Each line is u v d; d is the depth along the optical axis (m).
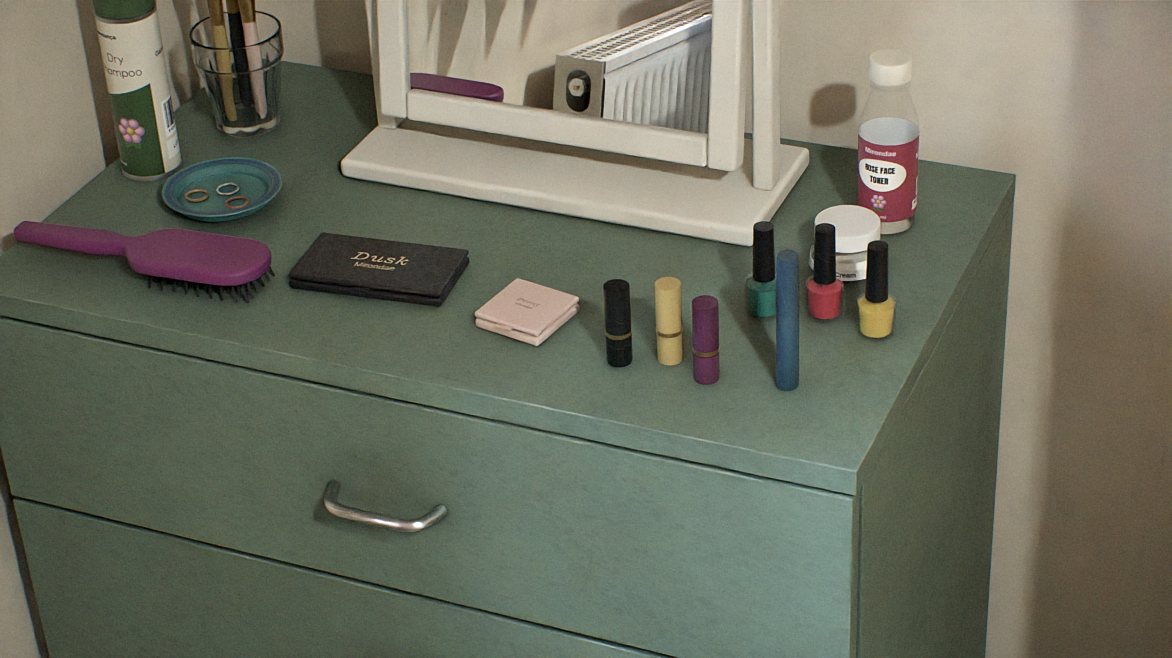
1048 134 1.915
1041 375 2.044
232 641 1.936
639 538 1.685
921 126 1.959
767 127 1.840
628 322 1.679
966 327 1.837
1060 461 2.085
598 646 1.763
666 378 1.680
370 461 1.756
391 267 1.805
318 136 2.032
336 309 1.783
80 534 1.942
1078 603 2.163
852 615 1.648
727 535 1.649
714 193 1.875
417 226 1.887
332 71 2.142
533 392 1.673
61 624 2.019
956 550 1.969
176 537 1.898
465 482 1.727
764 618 1.678
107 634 2.000
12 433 1.908
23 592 2.053
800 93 1.990
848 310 1.748
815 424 1.622
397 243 1.837
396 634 1.849
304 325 1.765
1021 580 2.175
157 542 1.907
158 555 1.916
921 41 1.916
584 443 1.658
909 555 1.788
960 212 1.866
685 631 1.717
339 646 1.884
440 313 1.771
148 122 1.945
